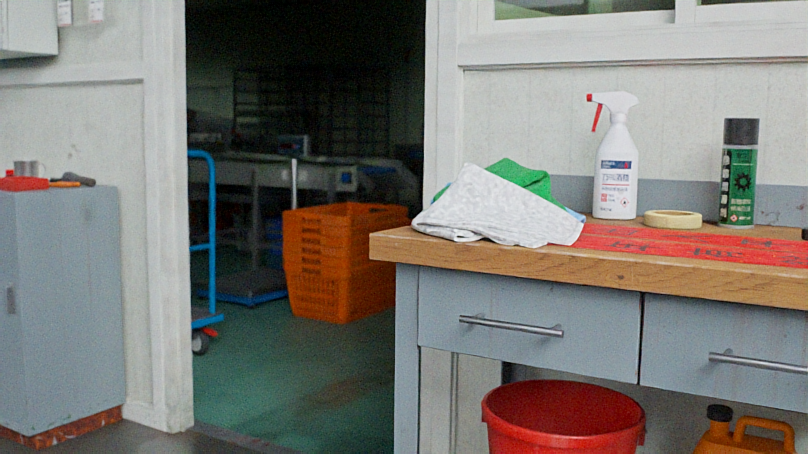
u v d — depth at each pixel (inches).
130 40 94.24
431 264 47.70
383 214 158.36
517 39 67.16
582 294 43.93
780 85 56.67
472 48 68.94
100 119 98.77
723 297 38.70
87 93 99.70
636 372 42.75
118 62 95.24
